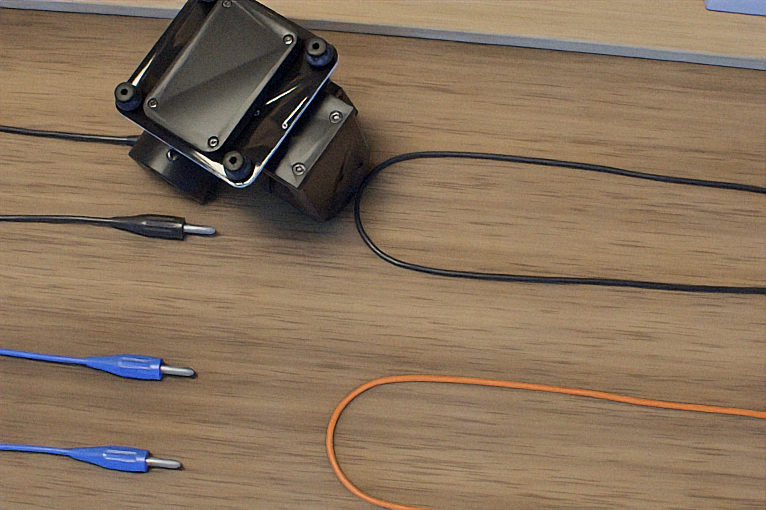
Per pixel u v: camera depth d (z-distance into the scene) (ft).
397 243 2.210
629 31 2.308
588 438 2.093
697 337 2.152
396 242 2.211
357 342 2.150
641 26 2.312
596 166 2.249
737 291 2.172
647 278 2.188
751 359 2.138
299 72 1.975
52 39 2.349
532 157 2.265
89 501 2.057
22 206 2.234
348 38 2.347
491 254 2.203
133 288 2.182
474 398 2.117
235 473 2.074
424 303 2.173
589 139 2.278
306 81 1.970
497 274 2.182
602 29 2.309
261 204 2.235
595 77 2.320
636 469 2.075
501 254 2.203
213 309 2.170
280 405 2.113
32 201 2.238
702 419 2.103
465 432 2.097
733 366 2.134
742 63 2.310
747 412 2.097
